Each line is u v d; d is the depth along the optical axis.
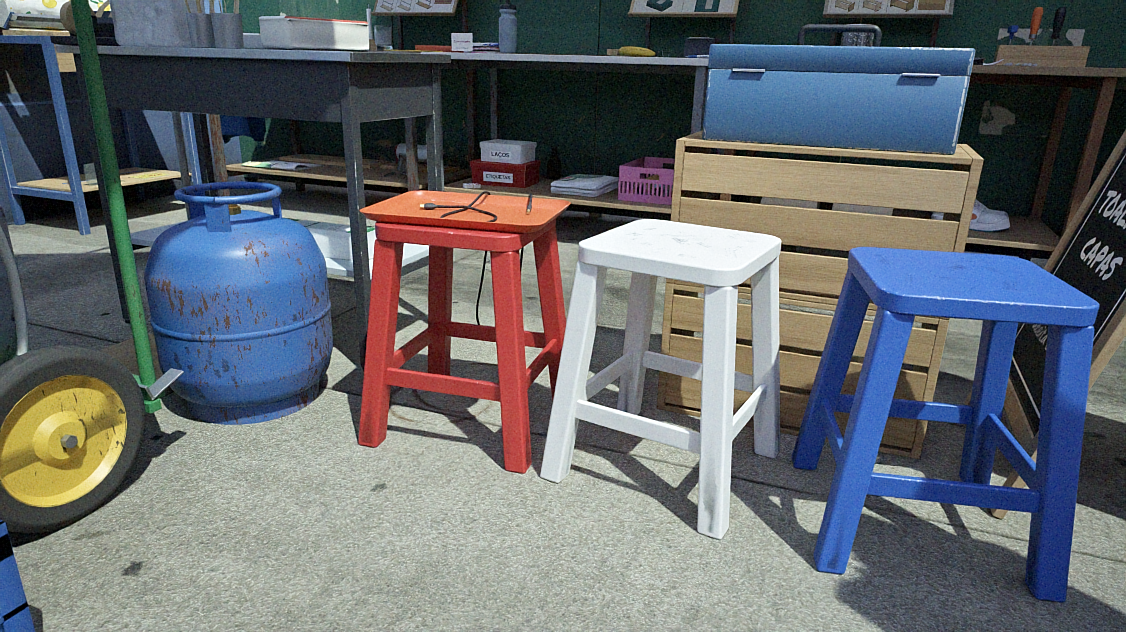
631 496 1.341
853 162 3.150
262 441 1.498
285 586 1.093
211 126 3.590
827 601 1.091
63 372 1.164
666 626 1.035
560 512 1.289
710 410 1.187
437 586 1.101
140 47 1.757
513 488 1.357
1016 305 1.002
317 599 1.069
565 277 2.675
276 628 1.013
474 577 1.122
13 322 1.339
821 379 1.355
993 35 2.829
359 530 1.226
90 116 1.923
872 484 1.119
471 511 1.285
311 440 1.507
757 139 1.440
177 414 1.600
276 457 1.440
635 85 3.396
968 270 1.153
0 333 1.307
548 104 3.580
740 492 1.363
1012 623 1.057
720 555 1.187
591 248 1.233
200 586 1.089
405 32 3.748
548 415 1.638
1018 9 2.775
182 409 1.623
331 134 4.106
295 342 1.534
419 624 1.027
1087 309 0.990
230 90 1.732
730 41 3.138
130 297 1.329
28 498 1.153
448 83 3.745
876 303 1.064
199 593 1.075
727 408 1.180
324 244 1.882
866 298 1.275
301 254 1.529
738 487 1.378
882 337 1.052
